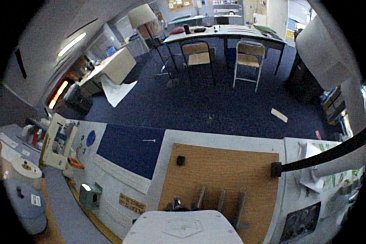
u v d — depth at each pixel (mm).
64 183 447
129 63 2912
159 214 97
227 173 313
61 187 369
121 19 2365
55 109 5197
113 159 491
